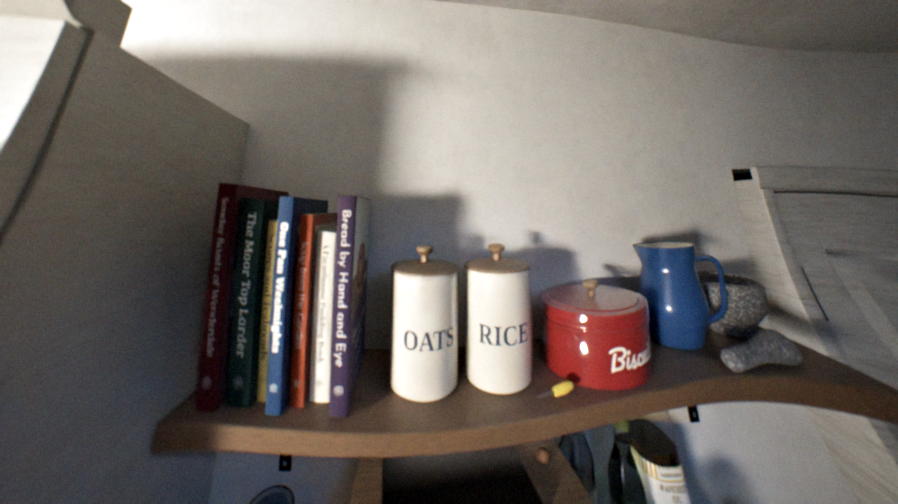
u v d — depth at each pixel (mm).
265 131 570
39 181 205
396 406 330
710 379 322
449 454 392
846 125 733
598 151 628
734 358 333
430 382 343
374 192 561
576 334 372
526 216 576
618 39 717
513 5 693
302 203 393
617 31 723
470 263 440
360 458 388
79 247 232
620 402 306
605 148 632
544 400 329
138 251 294
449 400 344
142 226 301
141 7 614
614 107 662
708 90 712
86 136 238
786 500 474
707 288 441
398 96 617
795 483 483
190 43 603
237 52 608
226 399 297
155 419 306
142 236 300
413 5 679
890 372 515
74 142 228
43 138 210
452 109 621
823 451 502
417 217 557
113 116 265
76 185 229
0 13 221
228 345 317
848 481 508
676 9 655
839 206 607
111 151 263
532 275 546
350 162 572
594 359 348
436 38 661
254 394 312
